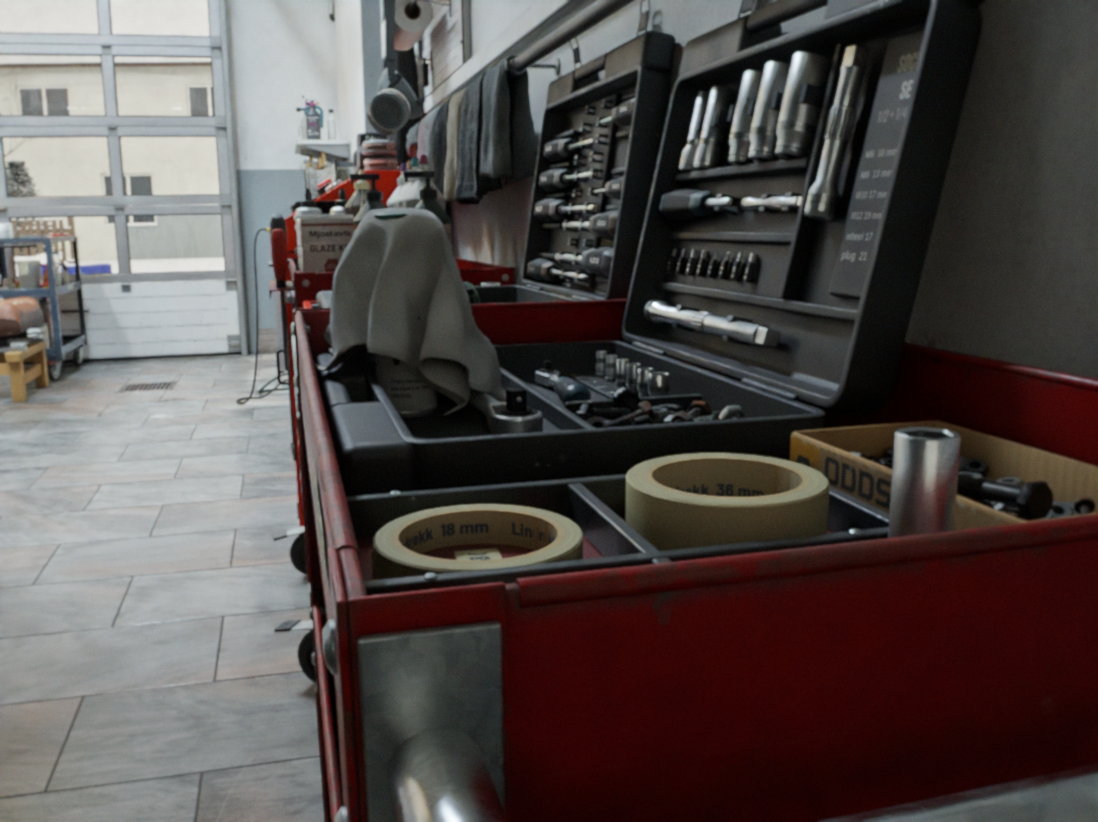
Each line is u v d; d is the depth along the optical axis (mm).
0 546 2773
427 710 214
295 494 3297
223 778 1594
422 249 773
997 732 267
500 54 1805
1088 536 261
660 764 240
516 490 526
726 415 693
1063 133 551
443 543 493
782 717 246
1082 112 536
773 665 243
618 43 1256
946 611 254
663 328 986
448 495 516
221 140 6573
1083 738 276
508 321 998
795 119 740
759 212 826
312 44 6658
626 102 1112
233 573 2548
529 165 1564
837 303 691
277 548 2744
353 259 778
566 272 1319
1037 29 564
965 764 266
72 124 6313
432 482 552
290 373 2371
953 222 650
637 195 1090
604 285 1221
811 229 735
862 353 607
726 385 746
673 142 976
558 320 1011
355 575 229
